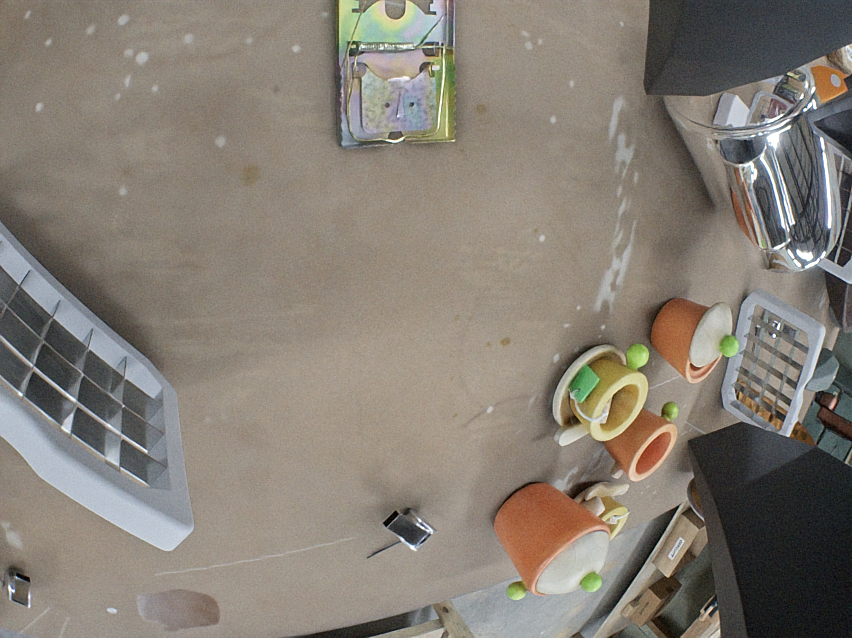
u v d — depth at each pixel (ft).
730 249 1.238
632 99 0.874
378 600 1.200
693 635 6.645
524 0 0.697
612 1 0.758
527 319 0.989
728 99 0.700
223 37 0.549
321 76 0.633
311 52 0.611
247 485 0.867
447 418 1.008
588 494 1.300
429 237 0.818
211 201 0.644
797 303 1.670
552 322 1.023
